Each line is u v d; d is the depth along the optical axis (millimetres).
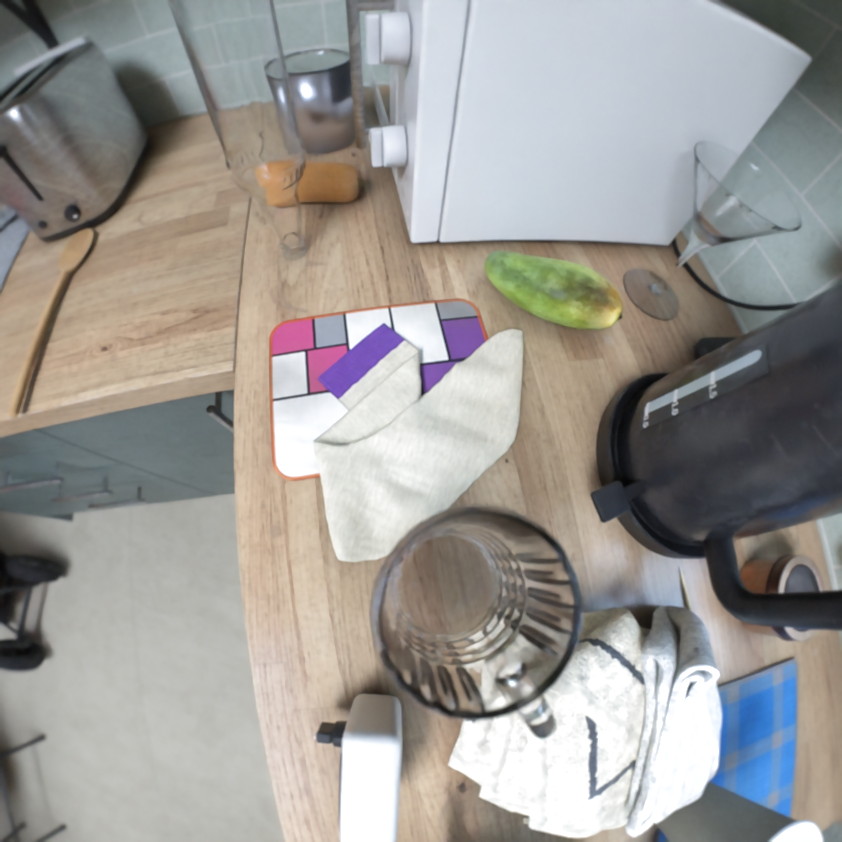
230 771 862
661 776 149
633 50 165
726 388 173
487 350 319
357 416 295
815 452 123
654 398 245
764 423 148
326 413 299
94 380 304
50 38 268
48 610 977
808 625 128
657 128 225
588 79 190
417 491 277
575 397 313
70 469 576
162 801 797
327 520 260
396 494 270
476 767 201
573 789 164
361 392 303
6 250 371
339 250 361
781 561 226
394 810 152
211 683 957
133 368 309
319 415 298
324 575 258
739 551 269
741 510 177
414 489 277
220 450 629
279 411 298
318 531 268
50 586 1007
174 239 368
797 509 146
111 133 341
